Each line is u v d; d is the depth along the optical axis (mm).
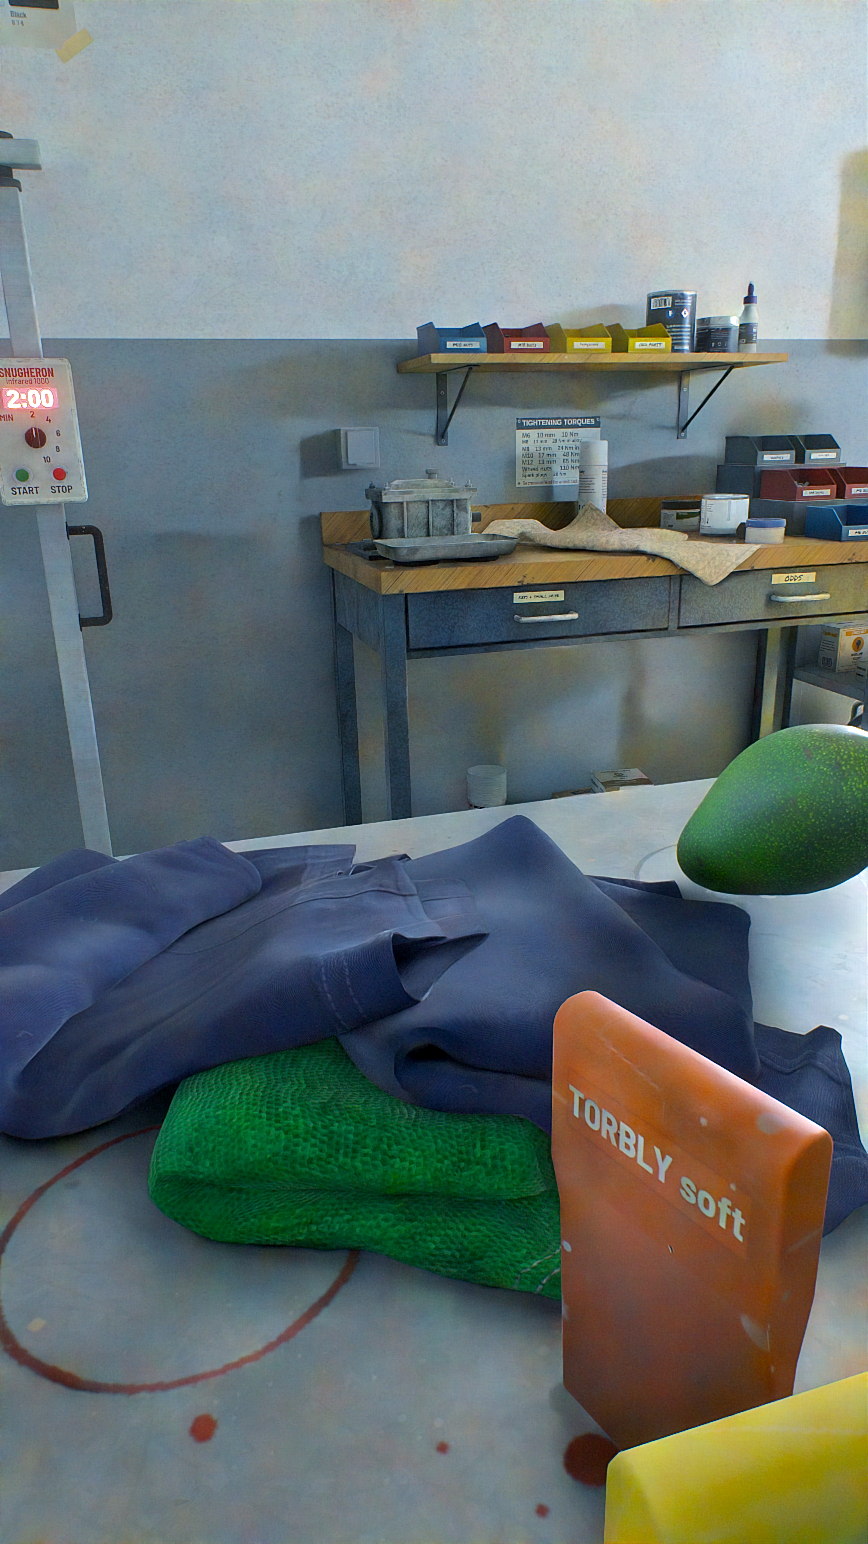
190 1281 239
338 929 325
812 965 373
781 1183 141
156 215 1927
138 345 1985
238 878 411
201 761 2276
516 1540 181
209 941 376
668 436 2367
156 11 1830
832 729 384
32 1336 226
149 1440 201
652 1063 161
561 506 2310
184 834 2316
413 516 1908
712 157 2201
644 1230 169
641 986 297
